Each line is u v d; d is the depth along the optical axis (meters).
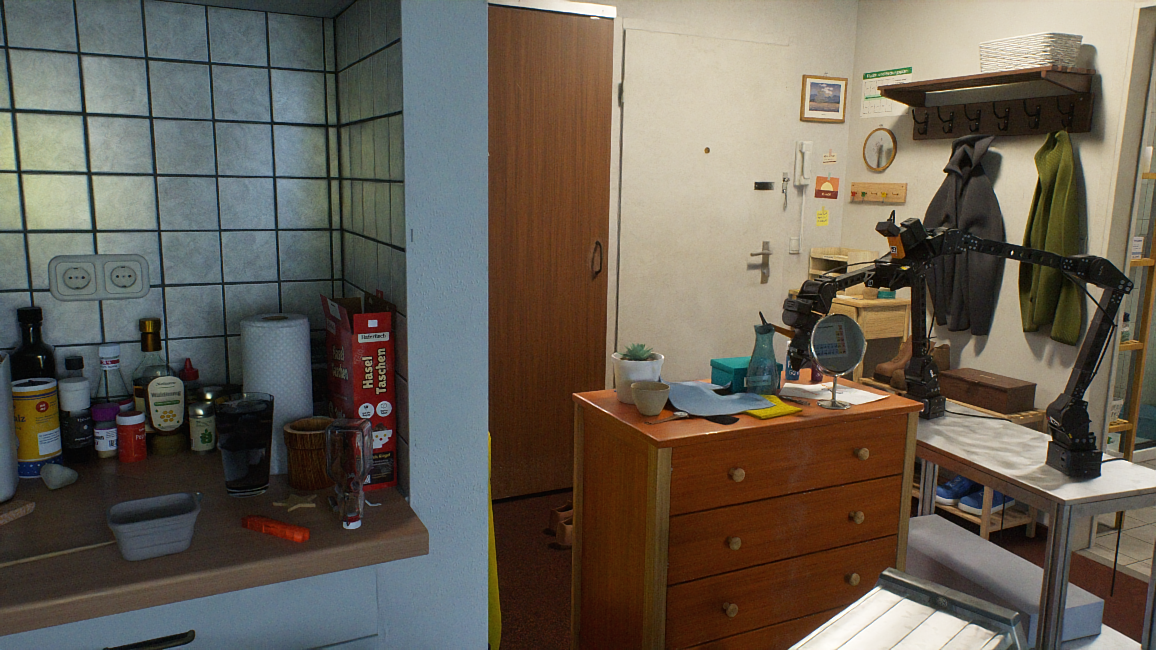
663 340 3.854
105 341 1.521
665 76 3.640
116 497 1.290
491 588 2.308
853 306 3.789
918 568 2.659
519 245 3.450
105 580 1.032
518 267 3.464
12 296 1.449
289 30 1.573
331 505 1.252
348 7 1.495
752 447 2.064
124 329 1.531
